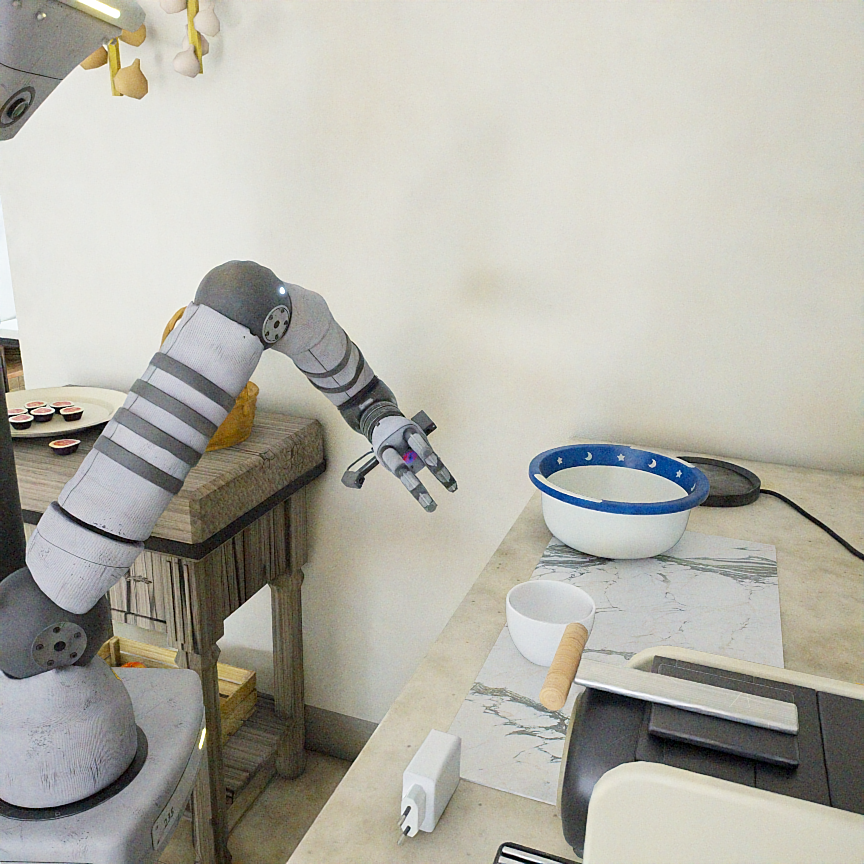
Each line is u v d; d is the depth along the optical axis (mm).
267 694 2056
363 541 1824
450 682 820
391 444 1042
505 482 1663
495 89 1450
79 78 1734
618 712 430
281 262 1695
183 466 821
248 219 1692
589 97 1401
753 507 1270
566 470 1200
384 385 1139
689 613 957
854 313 1356
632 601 980
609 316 1495
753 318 1412
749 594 1004
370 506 1791
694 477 1117
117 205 1793
